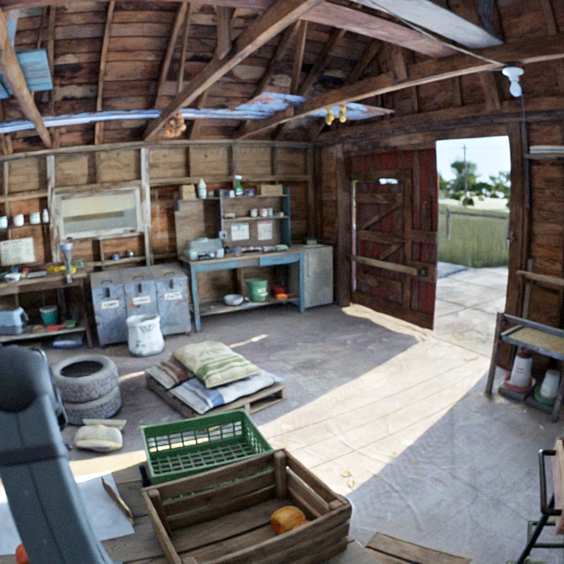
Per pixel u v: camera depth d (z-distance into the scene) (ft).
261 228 18.114
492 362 9.163
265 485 3.077
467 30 5.116
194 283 15.098
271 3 4.732
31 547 0.800
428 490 6.120
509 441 7.094
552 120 8.240
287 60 13.614
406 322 15.672
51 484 0.949
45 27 8.666
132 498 3.062
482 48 5.767
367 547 4.181
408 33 5.646
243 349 13.596
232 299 17.074
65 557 0.835
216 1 4.557
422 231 13.880
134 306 13.857
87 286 15.218
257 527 2.784
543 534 4.242
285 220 18.181
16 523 0.828
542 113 8.343
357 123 15.988
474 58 6.000
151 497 2.457
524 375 8.780
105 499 2.986
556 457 2.760
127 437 8.135
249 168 17.733
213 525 2.770
